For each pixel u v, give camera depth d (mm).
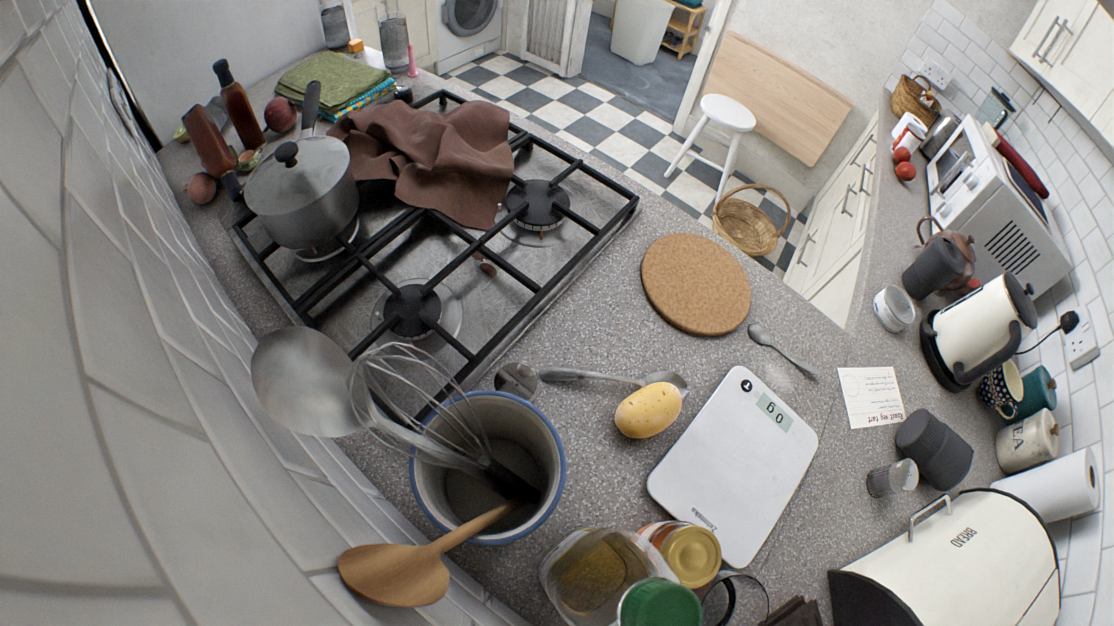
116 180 218
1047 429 371
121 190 221
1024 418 463
